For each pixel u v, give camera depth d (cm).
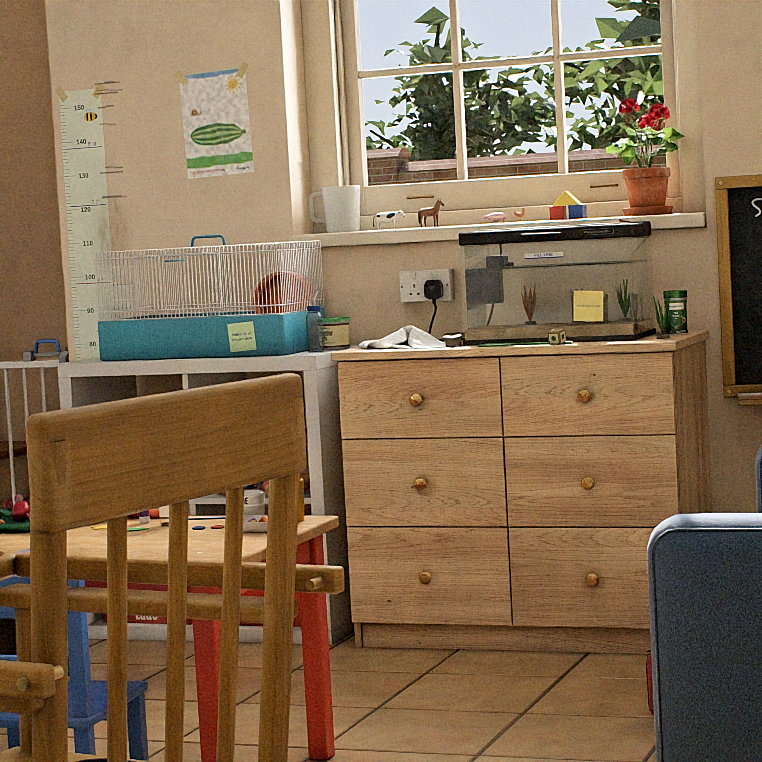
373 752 398.9
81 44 563.0
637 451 469.6
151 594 180.3
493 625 489.7
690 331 502.3
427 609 492.1
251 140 547.2
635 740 397.2
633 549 472.1
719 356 506.8
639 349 466.0
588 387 472.4
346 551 519.0
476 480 484.5
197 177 553.9
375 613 497.1
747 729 298.0
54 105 567.8
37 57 705.5
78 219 568.3
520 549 482.1
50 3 565.3
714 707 299.5
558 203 523.2
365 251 538.3
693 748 301.4
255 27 543.7
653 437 468.0
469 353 480.9
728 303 502.5
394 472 491.9
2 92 711.8
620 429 470.6
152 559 184.2
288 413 168.7
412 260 533.8
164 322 520.0
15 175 712.9
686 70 518.2
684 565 299.4
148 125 557.9
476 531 485.7
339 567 174.4
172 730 158.7
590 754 388.4
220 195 552.0
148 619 530.0
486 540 485.0
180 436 154.8
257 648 508.0
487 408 481.8
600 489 473.7
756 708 297.3
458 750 396.9
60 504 141.7
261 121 545.6
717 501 510.4
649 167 514.6
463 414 484.1
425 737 408.6
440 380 485.4
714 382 507.9
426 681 460.0
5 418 723.5
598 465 473.3
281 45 541.5
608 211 531.9
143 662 498.4
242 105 547.1
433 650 494.0
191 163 554.1
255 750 405.4
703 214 502.7
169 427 153.5
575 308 482.0
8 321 719.4
